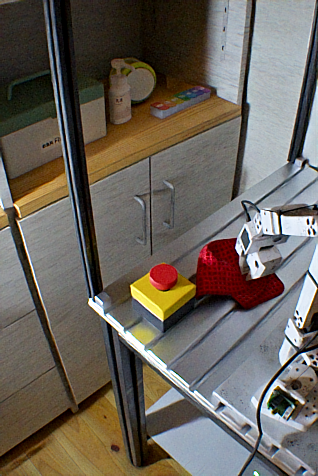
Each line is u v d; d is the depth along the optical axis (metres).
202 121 0.974
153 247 1.099
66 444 1.231
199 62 1.078
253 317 0.629
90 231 0.556
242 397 0.521
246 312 0.636
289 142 1.040
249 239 0.557
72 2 0.966
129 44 1.166
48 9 0.360
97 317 1.085
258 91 1.034
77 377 1.172
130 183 0.907
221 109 1.026
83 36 1.047
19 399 1.027
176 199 1.060
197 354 0.581
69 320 1.007
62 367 1.116
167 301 0.582
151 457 1.209
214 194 1.176
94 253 0.584
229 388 0.531
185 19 1.035
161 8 1.075
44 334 0.965
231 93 1.052
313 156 0.933
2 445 1.081
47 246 0.829
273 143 1.082
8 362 0.923
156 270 0.591
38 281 0.861
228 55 0.995
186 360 0.574
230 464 0.977
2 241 0.741
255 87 1.035
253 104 1.068
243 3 0.882
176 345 0.592
